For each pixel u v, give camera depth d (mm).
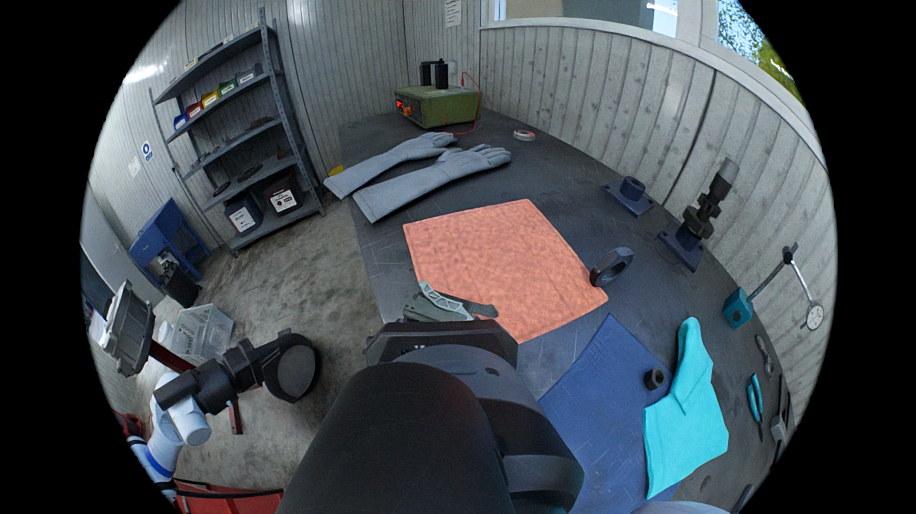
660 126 360
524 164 533
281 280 1356
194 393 132
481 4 592
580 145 635
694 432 120
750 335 177
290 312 1192
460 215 390
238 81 690
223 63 622
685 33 143
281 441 670
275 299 1248
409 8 1041
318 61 1165
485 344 141
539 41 524
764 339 151
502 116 857
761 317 186
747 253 230
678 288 279
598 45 370
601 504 104
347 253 1520
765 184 138
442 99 645
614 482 119
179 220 1043
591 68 441
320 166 1872
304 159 1729
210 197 1178
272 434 682
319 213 1857
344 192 438
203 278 1335
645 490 97
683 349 198
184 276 1026
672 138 345
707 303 250
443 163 480
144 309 256
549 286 292
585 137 601
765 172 128
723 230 291
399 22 1206
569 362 226
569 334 249
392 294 292
